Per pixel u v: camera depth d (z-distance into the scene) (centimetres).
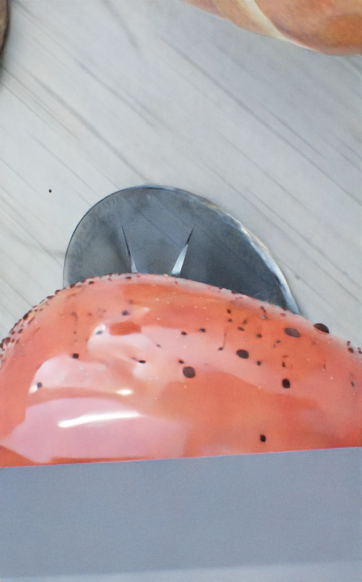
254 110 30.8
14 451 18.6
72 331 19.3
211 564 12.6
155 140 32.9
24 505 13.9
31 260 37.0
